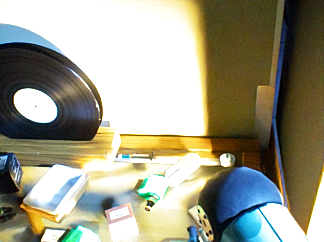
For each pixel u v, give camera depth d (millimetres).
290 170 703
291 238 253
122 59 790
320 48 486
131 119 900
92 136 836
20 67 730
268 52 724
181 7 692
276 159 861
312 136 525
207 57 753
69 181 787
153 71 797
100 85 847
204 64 765
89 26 751
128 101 864
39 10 745
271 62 737
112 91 852
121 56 786
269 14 674
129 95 852
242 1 666
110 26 743
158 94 836
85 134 835
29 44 719
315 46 515
